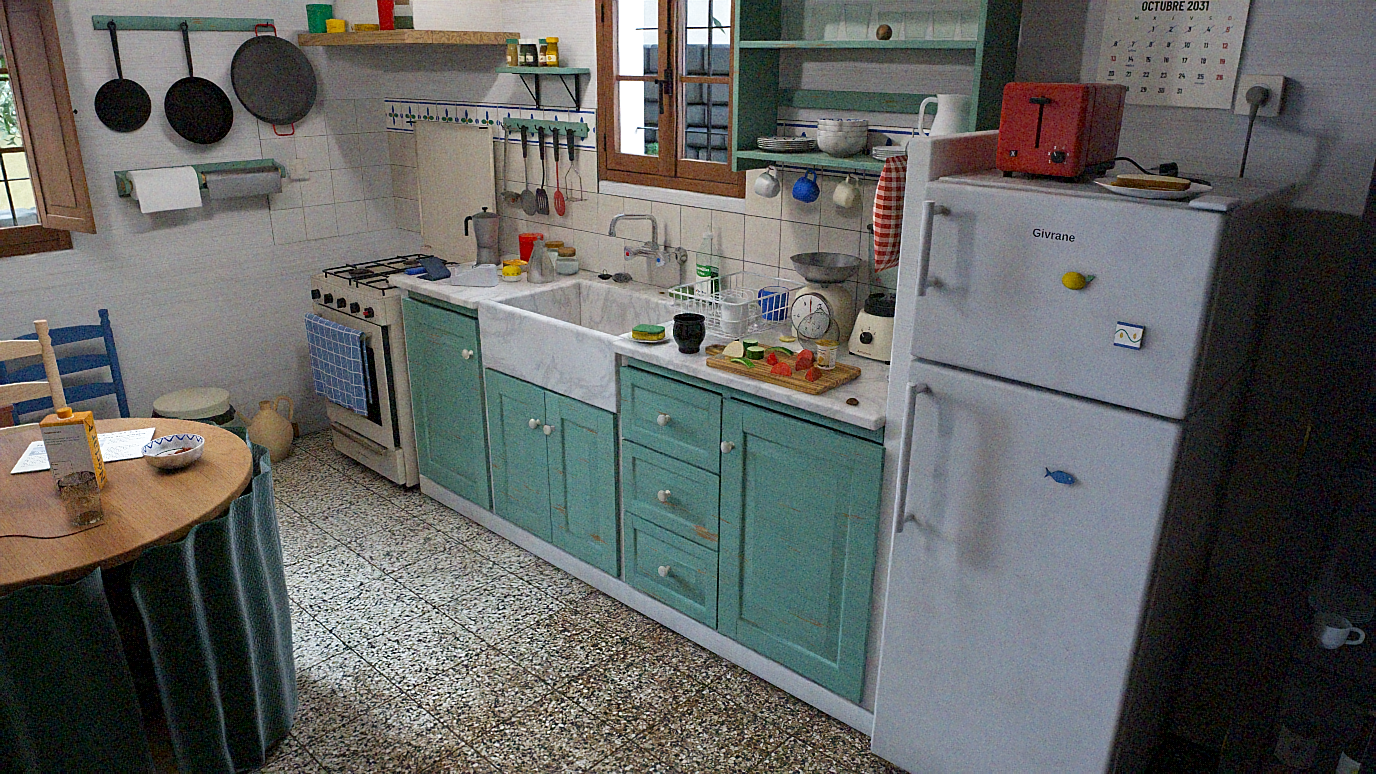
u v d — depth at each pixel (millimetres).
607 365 2756
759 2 2621
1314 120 1901
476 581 3164
